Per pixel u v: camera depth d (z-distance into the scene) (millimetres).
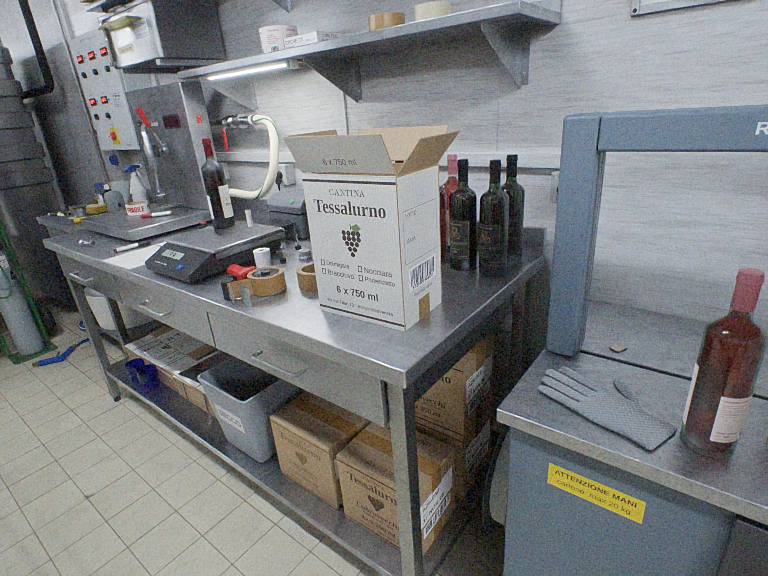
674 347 978
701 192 1049
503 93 1254
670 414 782
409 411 897
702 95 987
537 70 1179
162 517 1620
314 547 1464
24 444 2057
